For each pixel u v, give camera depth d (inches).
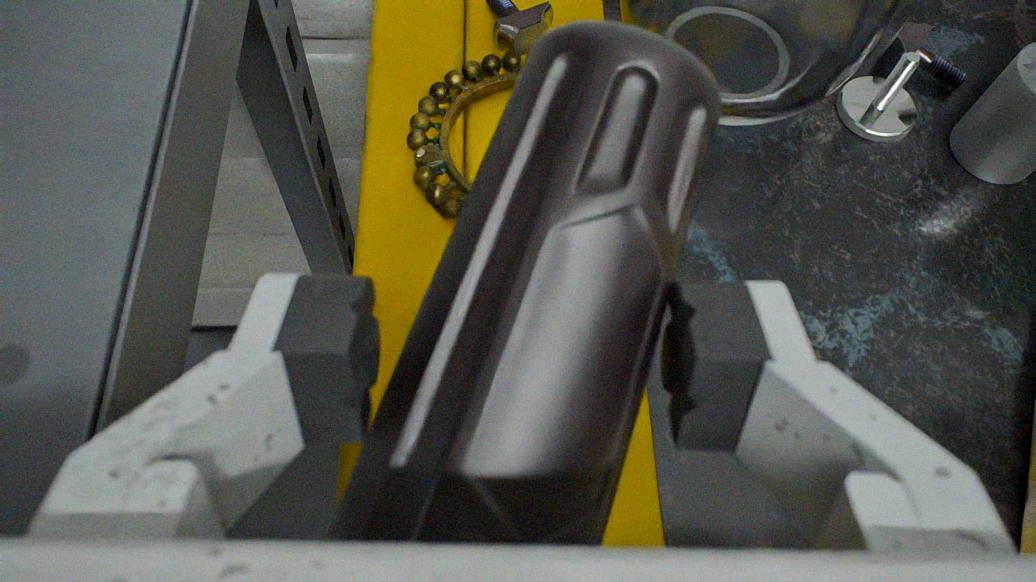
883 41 12.49
